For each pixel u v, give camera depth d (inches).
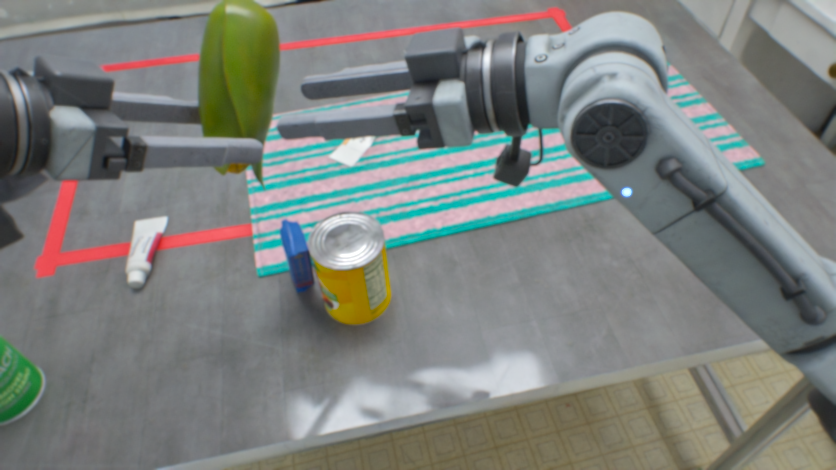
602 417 51.05
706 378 44.15
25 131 12.99
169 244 27.56
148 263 26.02
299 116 16.59
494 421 51.00
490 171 30.21
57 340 24.22
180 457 20.92
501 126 15.17
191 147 15.79
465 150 31.33
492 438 50.02
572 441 49.71
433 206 28.63
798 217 27.93
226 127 17.66
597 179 12.74
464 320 24.48
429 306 24.98
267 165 30.84
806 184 29.38
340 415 21.85
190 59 37.98
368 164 30.74
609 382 24.62
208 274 26.35
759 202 13.27
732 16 54.55
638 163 12.23
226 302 25.32
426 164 30.66
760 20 51.98
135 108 17.09
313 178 30.12
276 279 26.09
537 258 26.59
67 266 26.81
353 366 23.17
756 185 29.40
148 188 30.10
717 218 12.20
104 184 30.36
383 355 23.47
